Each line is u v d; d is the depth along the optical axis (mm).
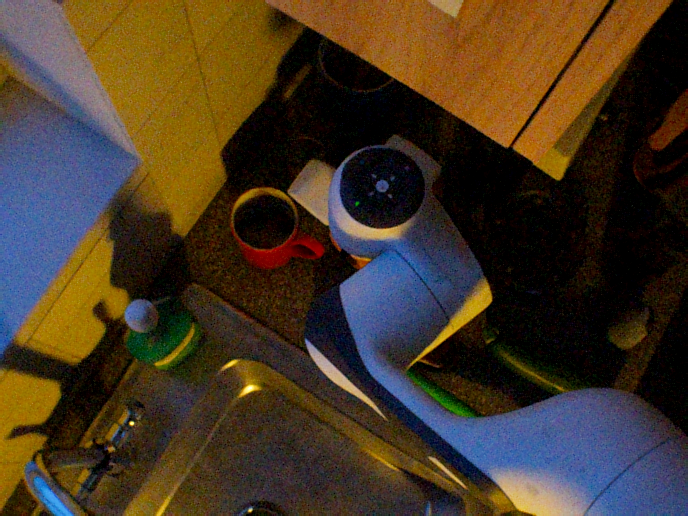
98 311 771
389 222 561
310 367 868
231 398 1006
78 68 500
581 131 891
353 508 998
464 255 594
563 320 916
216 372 857
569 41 296
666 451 435
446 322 605
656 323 929
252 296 882
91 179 646
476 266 598
